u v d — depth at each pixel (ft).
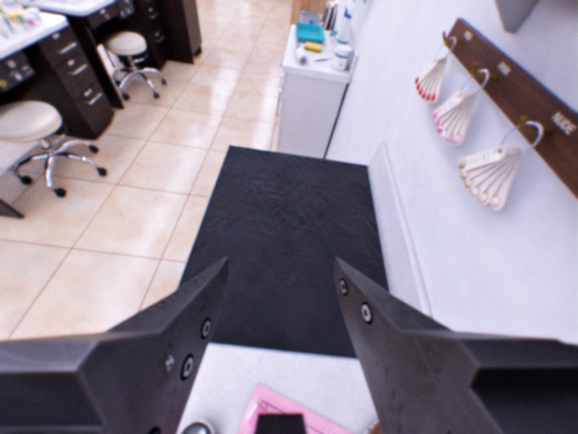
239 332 1.533
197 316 0.289
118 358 0.171
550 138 0.882
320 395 1.394
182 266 4.746
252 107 8.438
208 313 0.320
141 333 0.201
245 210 2.111
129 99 7.841
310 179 2.440
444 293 1.364
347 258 1.948
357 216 2.224
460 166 1.164
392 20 2.711
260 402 1.334
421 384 0.197
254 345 1.500
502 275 1.042
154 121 7.323
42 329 3.855
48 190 5.413
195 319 0.284
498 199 1.005
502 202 0.989
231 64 10.215
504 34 1.200
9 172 5.575
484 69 1.234
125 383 0.180
